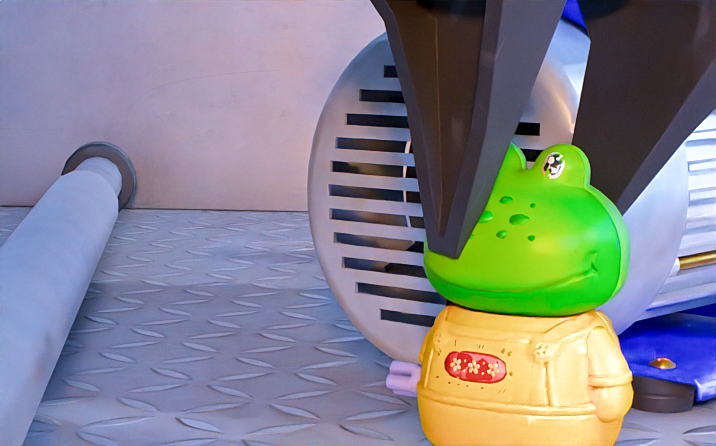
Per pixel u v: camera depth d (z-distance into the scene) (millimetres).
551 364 480
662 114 493
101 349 769
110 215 985
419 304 625
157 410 656
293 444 605
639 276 606
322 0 1207
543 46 447
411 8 470
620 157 503
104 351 764
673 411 645
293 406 660
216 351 763
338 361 740
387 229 630
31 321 610
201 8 1225
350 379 706
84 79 1254
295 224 1176
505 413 486
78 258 783
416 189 619
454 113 475
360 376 711
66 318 684
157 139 1252
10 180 1281
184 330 811
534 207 476
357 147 670
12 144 1275
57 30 1251
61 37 1251
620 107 504
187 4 1227
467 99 470
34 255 721
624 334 712
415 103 476
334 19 1208
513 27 437
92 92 1255
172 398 675
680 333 713
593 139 510
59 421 640
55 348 636
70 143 1266
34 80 1262
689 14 489
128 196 1211
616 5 508
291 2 1211
